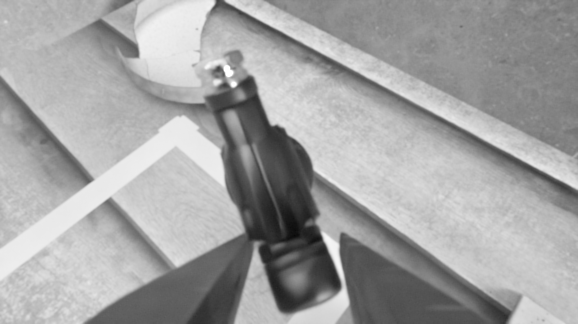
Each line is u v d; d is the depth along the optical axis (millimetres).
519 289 350
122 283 363
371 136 463
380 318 82
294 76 532
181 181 432
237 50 105
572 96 393
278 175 107
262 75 536
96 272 371
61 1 568
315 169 436
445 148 449
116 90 525
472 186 417
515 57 407
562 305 341
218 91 104
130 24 618
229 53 103
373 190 417
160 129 479
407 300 79
